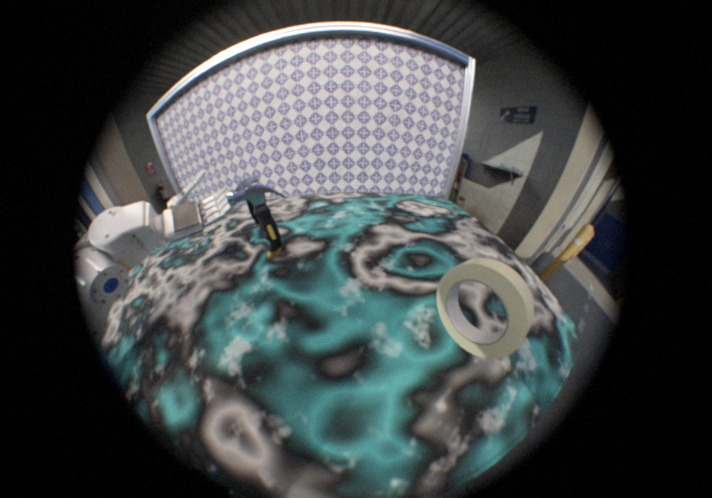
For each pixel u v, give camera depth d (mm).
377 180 535
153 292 121
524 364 59
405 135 405
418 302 172
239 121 298
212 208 196
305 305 171
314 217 380
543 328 78
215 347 100
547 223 587
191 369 64
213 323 125
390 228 330
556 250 1290
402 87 275
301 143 411
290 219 375
